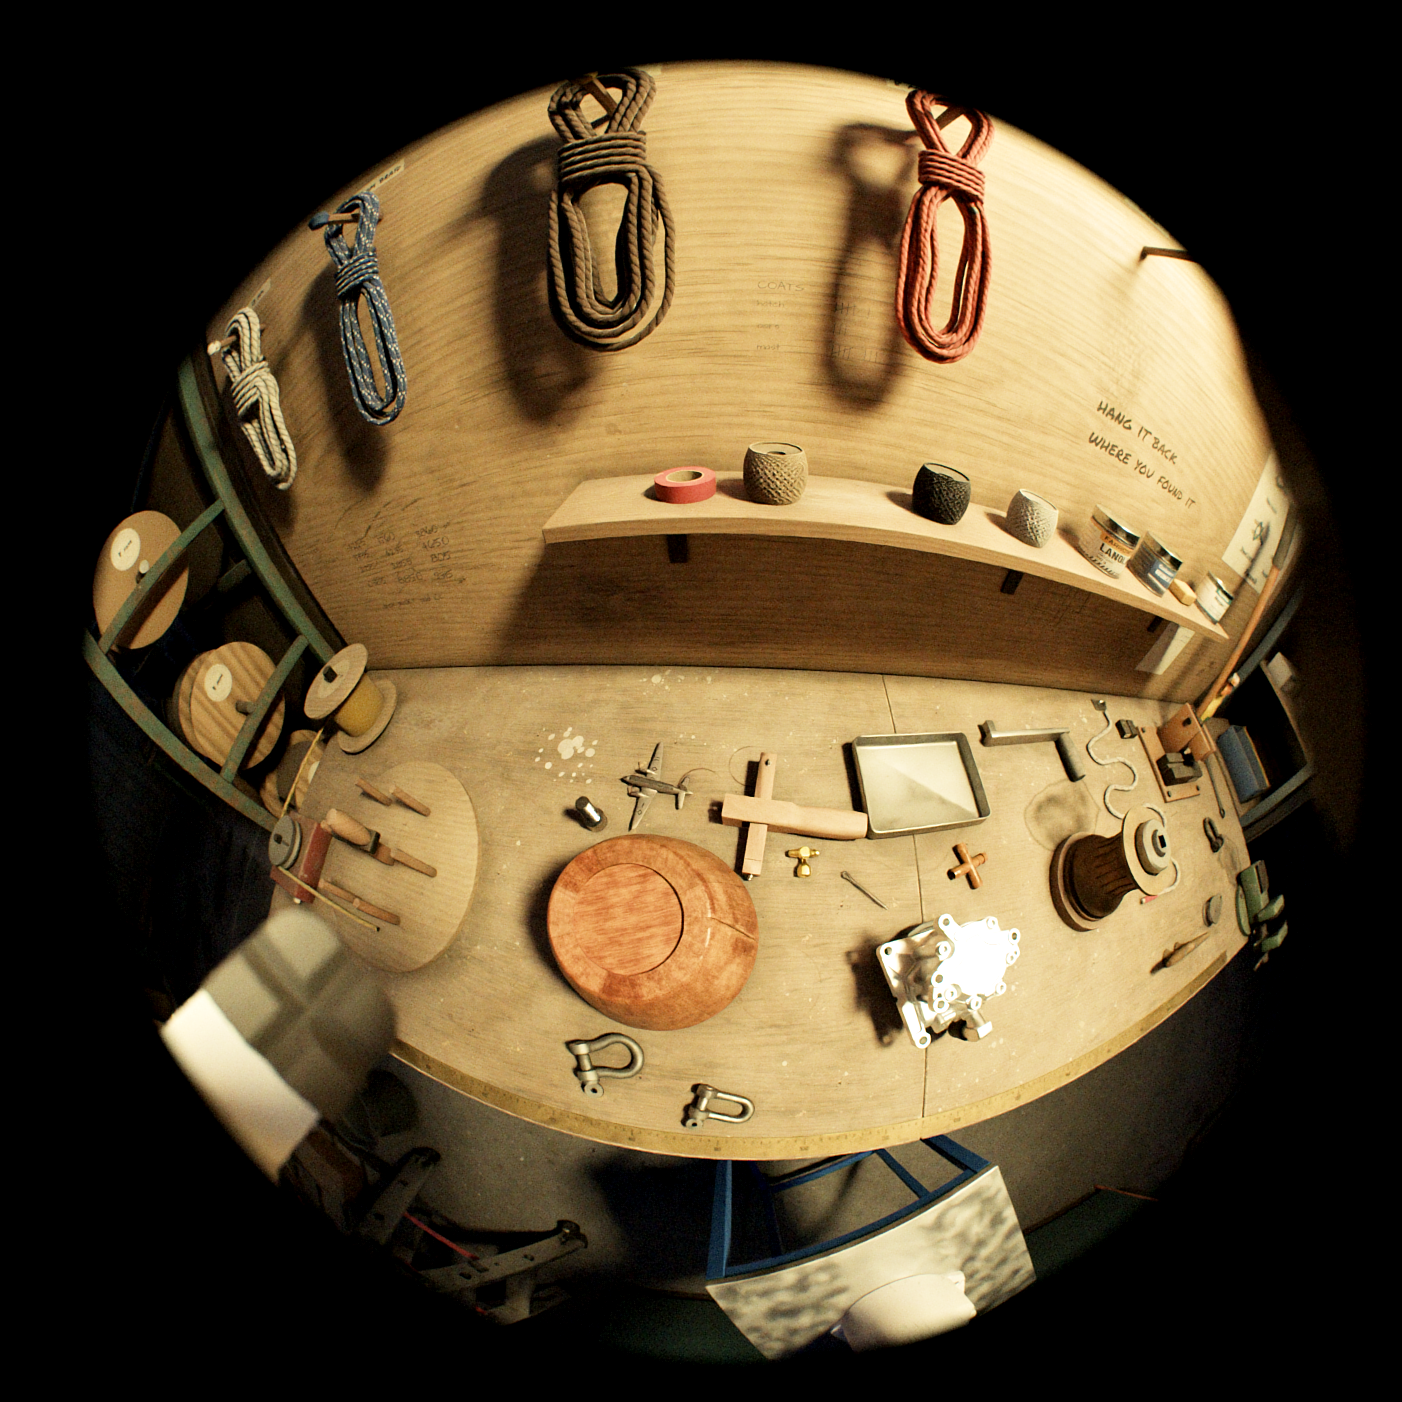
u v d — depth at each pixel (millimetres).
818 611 568
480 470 380
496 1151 607
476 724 612
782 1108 291
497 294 197
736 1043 345
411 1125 554
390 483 364
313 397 203
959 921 414
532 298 212
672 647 647
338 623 581
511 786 543
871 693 640
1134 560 332
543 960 397
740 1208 557
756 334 267
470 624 606
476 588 541
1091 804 489
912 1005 316
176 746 190
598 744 588
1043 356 207
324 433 258
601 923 309
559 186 85
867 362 278
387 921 335
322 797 505
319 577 473
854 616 570
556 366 286
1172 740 496
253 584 457
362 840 297
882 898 444
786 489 325
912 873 461
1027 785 524
